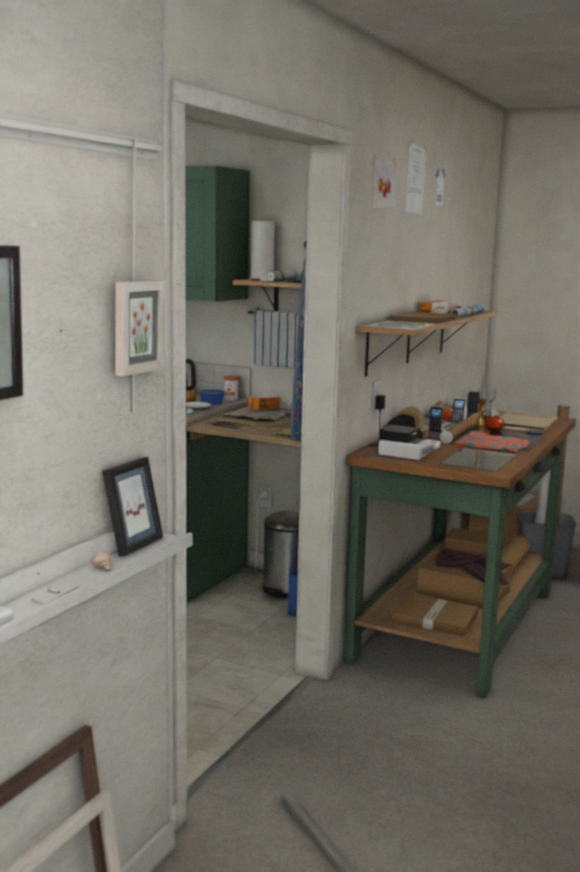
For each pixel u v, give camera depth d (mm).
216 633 3977
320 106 2945
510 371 5175
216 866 2509
